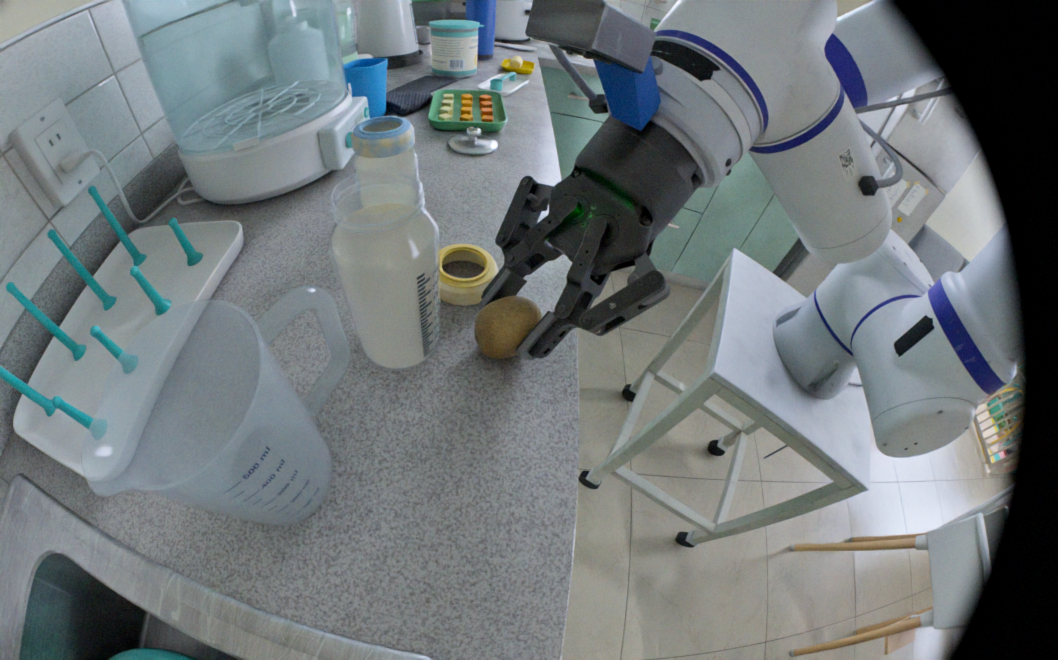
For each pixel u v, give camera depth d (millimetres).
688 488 1047
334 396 267
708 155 153
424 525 220
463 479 235
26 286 257
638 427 1169
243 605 188
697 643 782
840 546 673
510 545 212
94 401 262
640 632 830
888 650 366
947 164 391
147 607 179
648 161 168
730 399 492
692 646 780
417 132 486
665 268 1407
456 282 294
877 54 100
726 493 837
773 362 486
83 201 312
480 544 213
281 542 213
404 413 259
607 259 208
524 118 520
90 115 272
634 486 883
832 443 402
